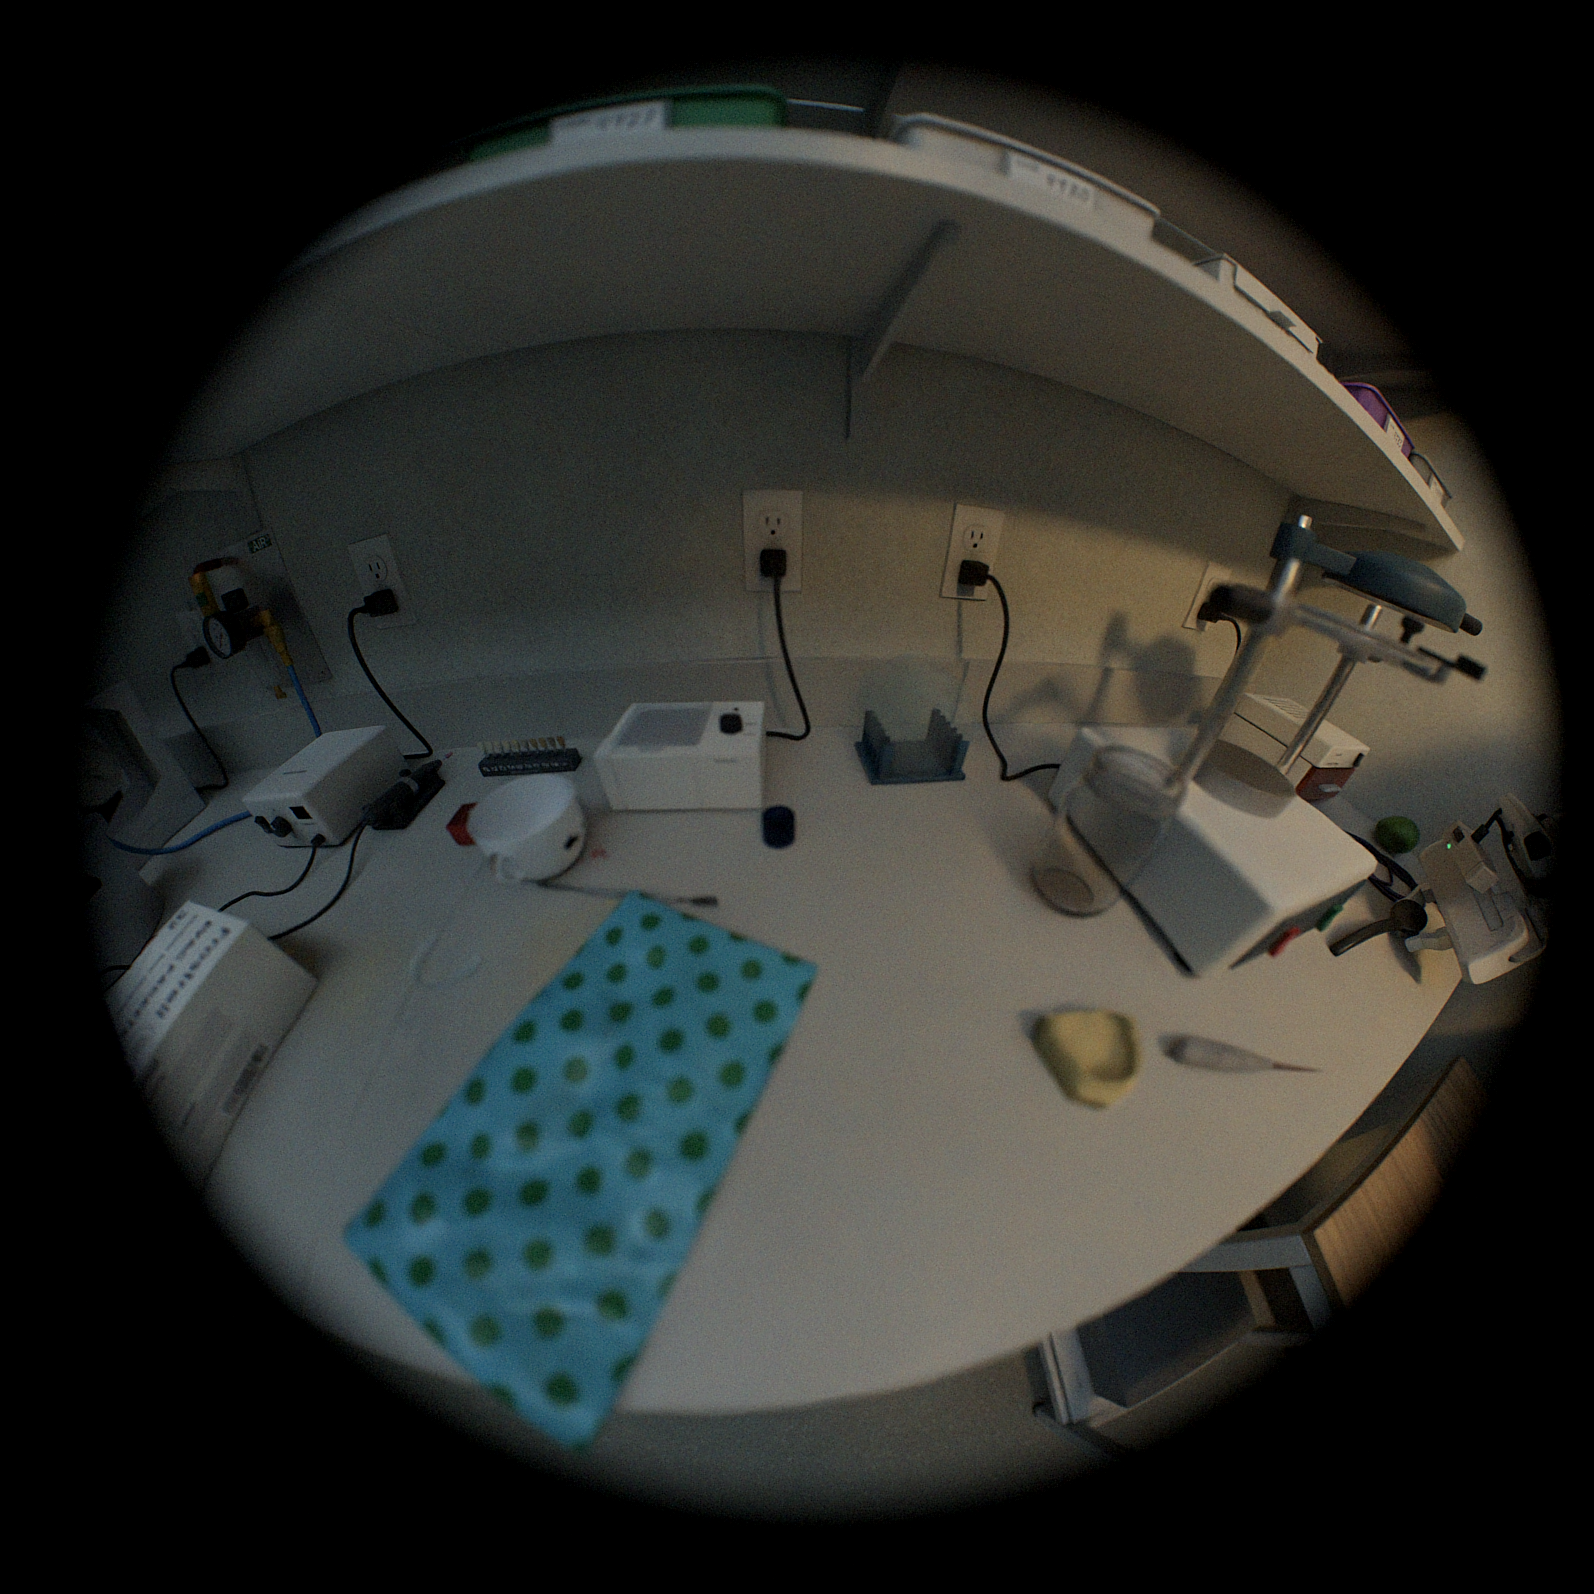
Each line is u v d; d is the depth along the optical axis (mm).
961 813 407
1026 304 194
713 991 237
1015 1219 143
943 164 91
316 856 299
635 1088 186
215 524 226
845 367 313
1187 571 479
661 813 390
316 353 129
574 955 251
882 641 505
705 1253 133
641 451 337
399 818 340
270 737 398
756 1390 86
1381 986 206
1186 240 200
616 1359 86
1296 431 223
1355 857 208
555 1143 159
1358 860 205
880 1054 217
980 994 248
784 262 176
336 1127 134
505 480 324
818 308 238
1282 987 228
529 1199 134
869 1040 224
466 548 355
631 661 473
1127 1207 139
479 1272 98
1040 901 313
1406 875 302
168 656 278
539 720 482
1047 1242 132
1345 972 226
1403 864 329
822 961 268
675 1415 315
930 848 363
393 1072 170
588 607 424
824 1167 168
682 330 273
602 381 289
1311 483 322
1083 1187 151
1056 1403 272
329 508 280
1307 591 485
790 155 88
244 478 213
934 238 140
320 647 367
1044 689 562
